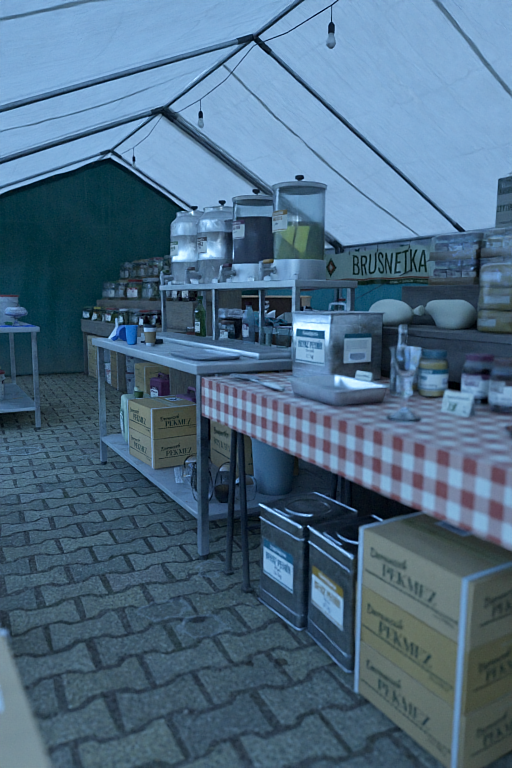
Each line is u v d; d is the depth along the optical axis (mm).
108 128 5981
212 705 1523
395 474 1274
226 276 3180
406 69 4021
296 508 1952
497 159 4483
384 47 3923
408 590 1381
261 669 1668
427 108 4323
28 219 7579
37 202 7618
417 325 2416
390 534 1467
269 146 5799
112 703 1528
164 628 1875
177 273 3532
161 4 2894
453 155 4674
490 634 1269
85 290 8042
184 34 3614
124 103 4829
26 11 2429
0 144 4599
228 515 2186
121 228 8181
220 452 2971
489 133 4233
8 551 2429
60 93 3849
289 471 2590
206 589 2123
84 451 4019
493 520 1054
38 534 2603
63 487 3250
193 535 2606
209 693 1568
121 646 1773
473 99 4004
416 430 1309
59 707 1511
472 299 2228
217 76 5196
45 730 1427
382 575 1455
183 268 3506
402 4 3563
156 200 8333
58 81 3757
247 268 2855
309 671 1664
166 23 3166
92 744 1384
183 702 1529
